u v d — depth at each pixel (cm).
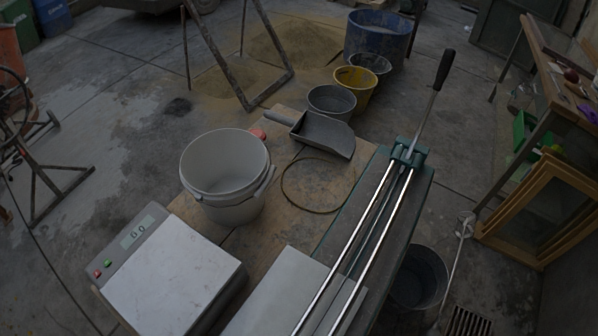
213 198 54.7
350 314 51.1
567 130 90.8
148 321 42.6
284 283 55.5
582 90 88.7
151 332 41.4
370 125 195.0
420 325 109.6
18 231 129.4
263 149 63.2
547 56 112.0
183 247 52.6
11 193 148.2
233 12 339.6
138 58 261.7
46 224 135.2
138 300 44.9
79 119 198.4
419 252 113.3
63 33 345.3
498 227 121.1
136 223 57.9
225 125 192.1
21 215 137.8
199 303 45.7
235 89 190.5
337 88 180.8
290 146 85.5
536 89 111.1
